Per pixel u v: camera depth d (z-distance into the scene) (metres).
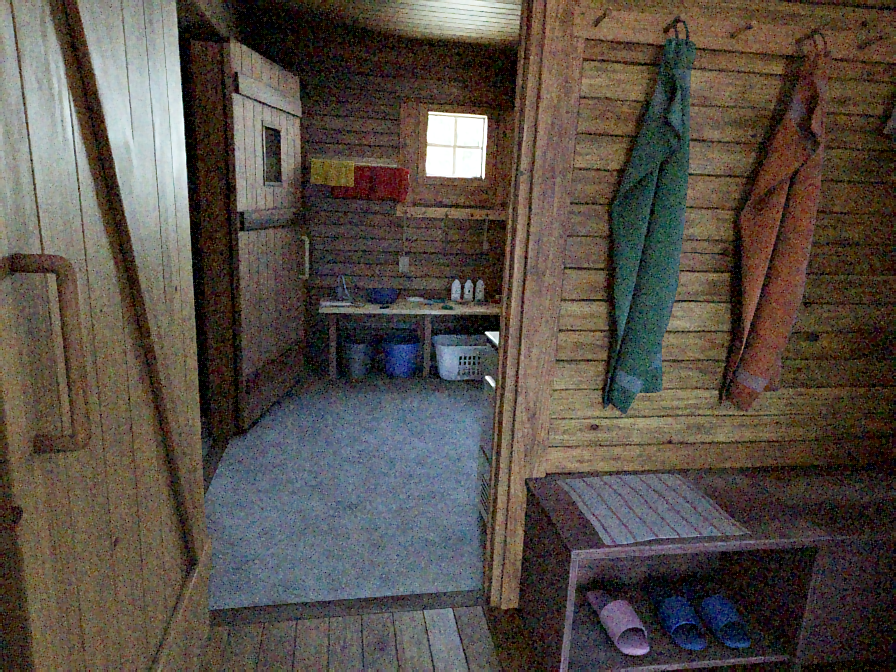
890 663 1.841
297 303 3.877
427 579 2.106
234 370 3.131
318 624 1.869
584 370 1.837
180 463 1.370
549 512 1.673
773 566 1.816
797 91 1.621
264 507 2.525
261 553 2.212
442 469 2.941
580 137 1.667
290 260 3.697
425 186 4.427
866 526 1.691
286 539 2.305
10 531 0.723
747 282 1.743
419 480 2.819
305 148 4.227
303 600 1.973
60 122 0.827
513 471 1.857
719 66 1.686
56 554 0.820
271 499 2.591
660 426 1.929
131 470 1.105
